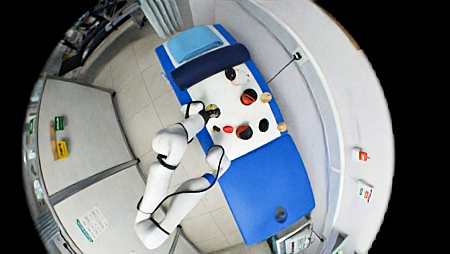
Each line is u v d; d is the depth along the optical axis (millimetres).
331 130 375
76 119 623
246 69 712
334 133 358
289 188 720
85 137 736
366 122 123
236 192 799
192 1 366
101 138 970
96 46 749
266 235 699
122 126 1494
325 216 582
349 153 294
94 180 724
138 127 1486
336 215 410
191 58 715
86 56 750
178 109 1423
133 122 1476
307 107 540
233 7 373
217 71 699
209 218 1685
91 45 687
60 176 359
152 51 1252
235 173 819
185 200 380
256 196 767
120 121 1481
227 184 820
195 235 1774
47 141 245
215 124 804
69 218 311
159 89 1379
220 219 1681
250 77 724
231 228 1710
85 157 693
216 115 468
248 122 788
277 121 776
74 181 498
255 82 729
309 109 530
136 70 1322
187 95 778
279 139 786
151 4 319
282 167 754
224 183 825
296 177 718
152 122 1466
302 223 810
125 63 1289
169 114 1439
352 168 280
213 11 563
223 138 819
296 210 676
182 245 1468
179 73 657
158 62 1296
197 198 409
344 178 357
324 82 285
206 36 578
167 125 1465
